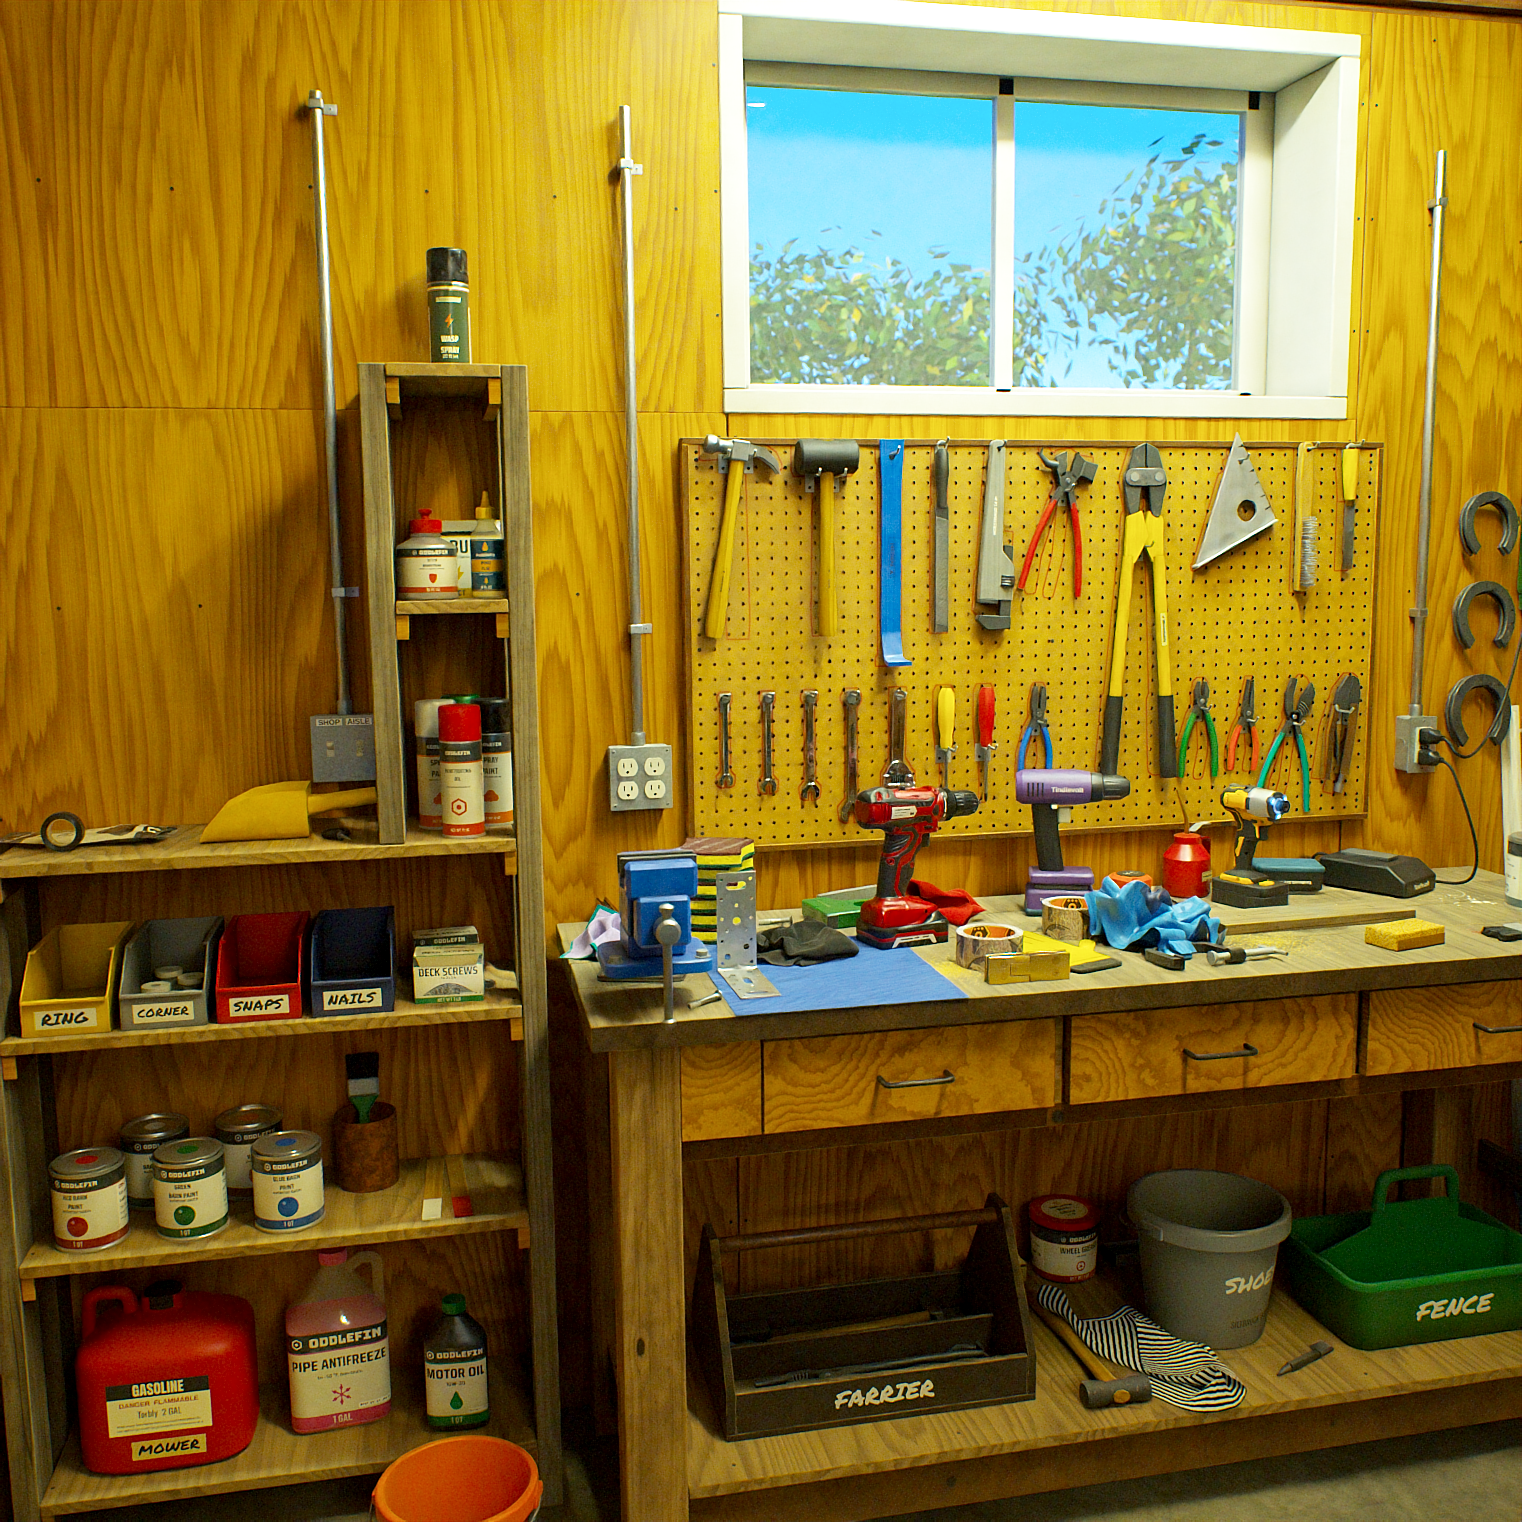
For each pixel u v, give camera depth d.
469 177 2.381
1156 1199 2.665
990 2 2.524
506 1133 2.599
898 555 2.576
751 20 2.463
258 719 2.420
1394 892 2.664
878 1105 2.124
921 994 2.111
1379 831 2.895
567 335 2.446
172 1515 2.391
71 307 2.282
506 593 2.260
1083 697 2.698
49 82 2.235
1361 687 2.821
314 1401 2.394
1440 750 2.901
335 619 2.399
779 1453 2.224
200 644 2.386
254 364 2.349
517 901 2.308
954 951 2.345
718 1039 2.028
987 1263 2.507
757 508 2.525
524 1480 2.218
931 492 2.587
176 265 2.306
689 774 2.556
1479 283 2.789
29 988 2.190
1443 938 2.350
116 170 2.271
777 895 2.649
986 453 2.599
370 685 2.451
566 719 2.528
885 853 2.371
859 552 2.573
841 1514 2.226
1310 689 2.780
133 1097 2.455
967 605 2.628
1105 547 2.670
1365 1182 2.994
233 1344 2.324
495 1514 2.265
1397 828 2.903
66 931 2.372
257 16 2.285
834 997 2.102
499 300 2.416
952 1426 2.288
